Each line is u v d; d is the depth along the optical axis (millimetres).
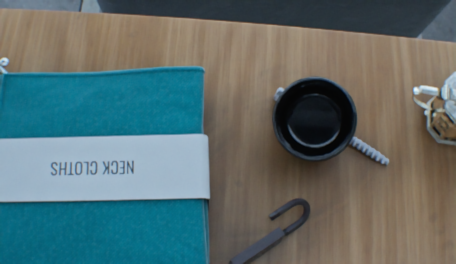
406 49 686
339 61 676
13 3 1666
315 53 678
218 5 1180
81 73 597
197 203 554
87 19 681
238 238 604
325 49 681
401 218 617
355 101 660
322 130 628
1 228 536
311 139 629
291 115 632
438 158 642
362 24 1228
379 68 676
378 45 686
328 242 606
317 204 619
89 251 536
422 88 602
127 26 680
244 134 642
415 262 602
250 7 1183
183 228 545
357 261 600
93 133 571
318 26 1248
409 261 602
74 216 544
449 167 639
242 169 629
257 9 1190
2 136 567
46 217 542
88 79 594
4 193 545
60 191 549
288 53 677
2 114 577
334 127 626
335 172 632
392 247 607
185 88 591
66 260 532
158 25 682
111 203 549
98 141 567
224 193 619
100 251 537
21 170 554
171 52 671
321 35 687
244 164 630
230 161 631
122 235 541
